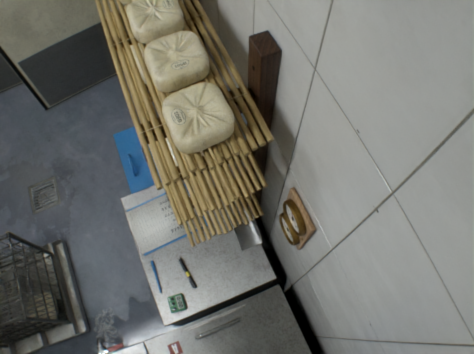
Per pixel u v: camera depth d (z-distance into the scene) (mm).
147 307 2313
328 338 1299
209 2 1111
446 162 389
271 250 1781
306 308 1488
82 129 2857
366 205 628
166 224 1618
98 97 2983
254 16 792
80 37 2546
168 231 1605
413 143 437
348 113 570
